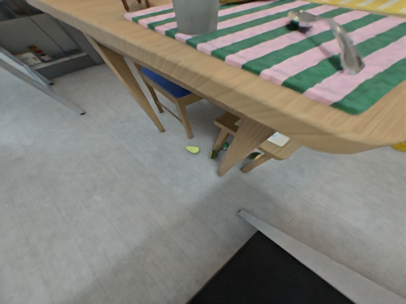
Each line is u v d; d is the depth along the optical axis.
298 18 0.128
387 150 0.843
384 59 0.095
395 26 0.124
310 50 0.104
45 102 1.161
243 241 0.618
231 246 0.609
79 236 0.643
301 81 0.084
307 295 0.372
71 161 0.855
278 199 0.708
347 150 0.078
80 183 0.779
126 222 0.669
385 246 0.596
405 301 0.122
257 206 0.693
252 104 0.091
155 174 0.796
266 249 0.427
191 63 0.106
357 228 0.633
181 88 0.531
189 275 0.562
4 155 0.890
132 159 0.852
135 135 0.951
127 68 0.462
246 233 0.633
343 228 0.635
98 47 0.373
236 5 0.167
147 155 0.865
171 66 0.120
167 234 0.639
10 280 0.567
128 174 0.800
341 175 0.767
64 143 0.930
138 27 0.148
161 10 0.164
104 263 0.588
